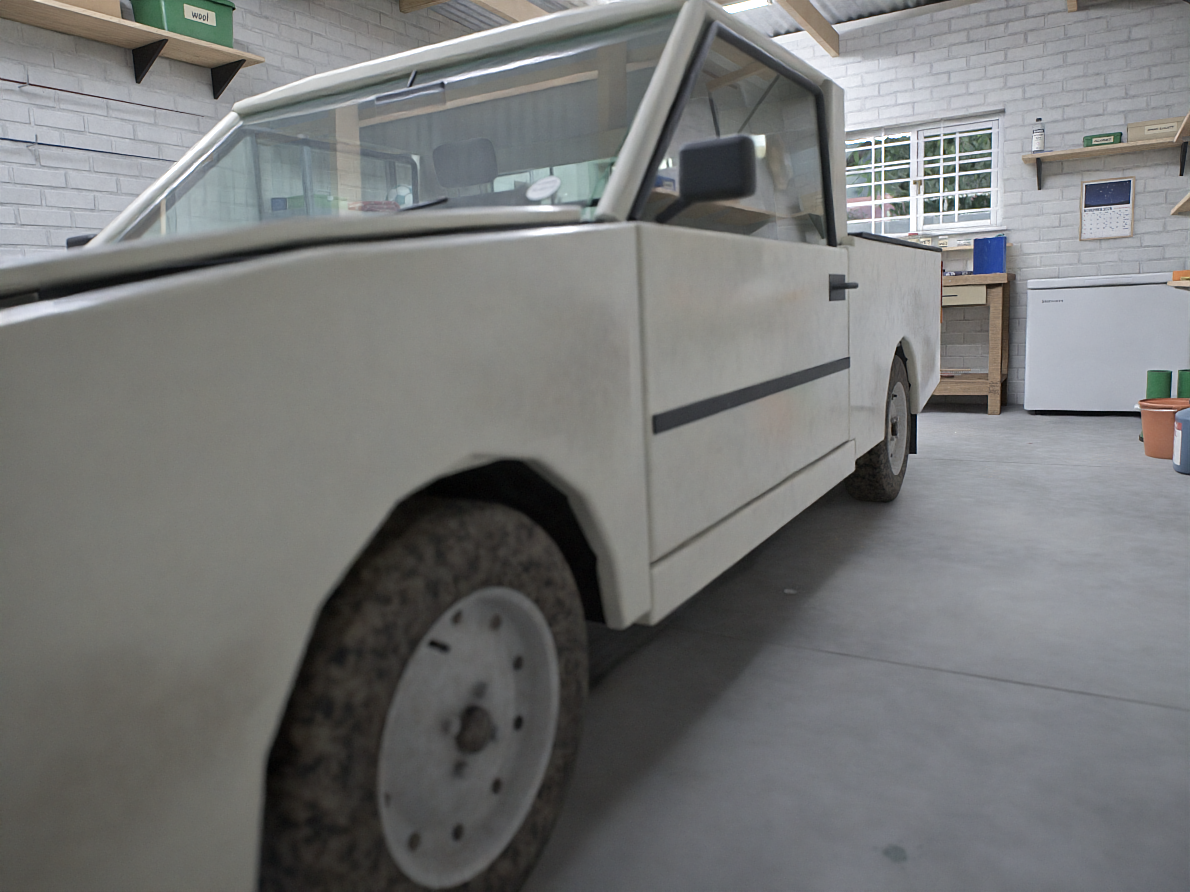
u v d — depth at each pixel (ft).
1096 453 13.519
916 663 6.224
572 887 4.002
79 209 12.605
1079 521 9.715
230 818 2.436
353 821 2.935
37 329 1.950
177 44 13.054
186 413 2.277
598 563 4.448
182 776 2.302
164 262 2.390
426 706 3.378
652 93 5.082
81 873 2.077
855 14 19.854
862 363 8.844
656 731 5.423
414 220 3.245
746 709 5.655
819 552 9.035
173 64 13.799
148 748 2.215
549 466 3.836
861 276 8.684
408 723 3.322
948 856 4.088
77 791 2.062
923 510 10.547
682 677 6.186
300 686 2.869
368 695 2.972
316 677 2.871
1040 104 18.466
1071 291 17.012
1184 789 4.529
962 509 10.501
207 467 2.336
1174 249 17.659
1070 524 9.613
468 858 3.596
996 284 17.694
